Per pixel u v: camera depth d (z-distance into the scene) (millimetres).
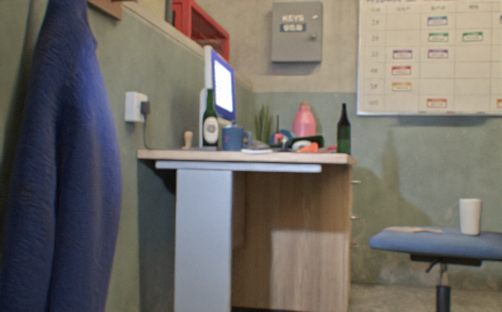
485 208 3235
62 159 1184
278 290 2580
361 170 3373
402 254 3320
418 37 3307
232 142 1944
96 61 1241
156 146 1954
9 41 1149
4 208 1145
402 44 3323
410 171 3318
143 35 1822
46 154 1143
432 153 3296
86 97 1191
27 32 1209
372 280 3351
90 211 1180
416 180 3311
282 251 2579
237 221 2476
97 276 1198
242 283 2613
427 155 3301
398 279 3322
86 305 1163
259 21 3506
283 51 3380
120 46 1657
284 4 3383
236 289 2618
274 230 2588
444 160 3282
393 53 3327
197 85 2400
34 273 1112
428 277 3290
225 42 3458
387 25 3342
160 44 1970
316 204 2553
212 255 1775
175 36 2118
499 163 3225
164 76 2015
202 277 1780
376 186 3355
